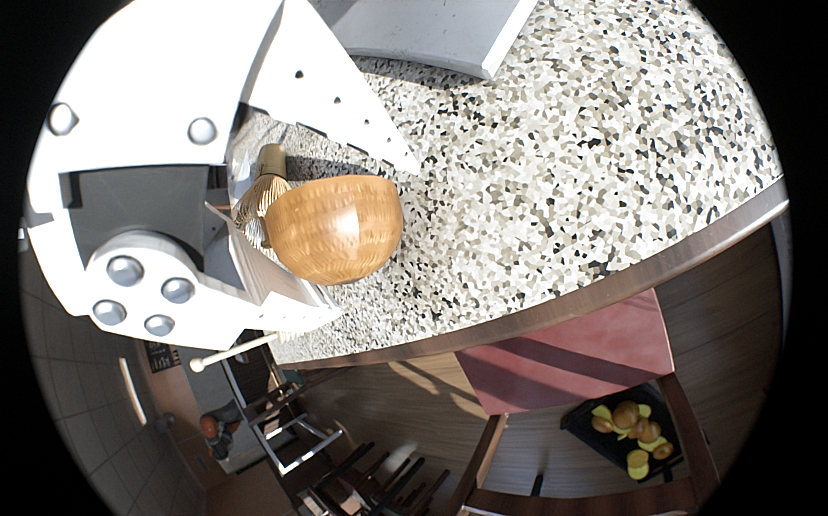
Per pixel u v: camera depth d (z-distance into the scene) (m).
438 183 0.086
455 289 0.090
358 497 1.246
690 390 0.332
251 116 0.233
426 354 0.108
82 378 0.731
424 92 0.080
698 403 0.299
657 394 0.402
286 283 0.071
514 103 0.060
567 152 0.054
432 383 1.091
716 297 0.290
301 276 0.074
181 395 2.897
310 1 0.121
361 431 1.786
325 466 2.977
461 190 0.080
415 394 1.191
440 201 0.087
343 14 0.087
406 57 0.075
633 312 0.216
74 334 0.813
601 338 0.250
